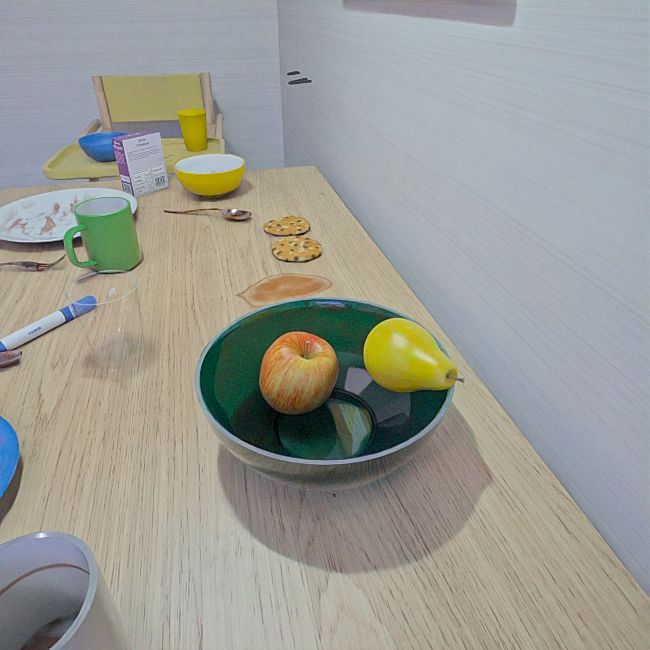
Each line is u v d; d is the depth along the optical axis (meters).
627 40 0.353
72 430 0.486
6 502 0.417
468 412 0.507
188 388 0.538
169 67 1.676
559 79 0.425
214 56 1.690
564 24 0.410
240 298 0.696
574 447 0.471
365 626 0.335
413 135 0.733
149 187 1.055
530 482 0.434
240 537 0.391
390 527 0.398
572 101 0.414
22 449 0.466
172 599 0.350
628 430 0.402
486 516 0.406
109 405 0.516
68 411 0.509
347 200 1.131
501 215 0.538
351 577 0.364
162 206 0.997
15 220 0.913
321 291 0.712
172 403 0.518
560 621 0.337
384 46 0.795
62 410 0.510
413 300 0.691
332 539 0.389
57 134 1.706
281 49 1.681
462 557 0.376
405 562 0.373
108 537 0.391
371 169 0.939
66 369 0.565
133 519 0.404
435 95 0.649
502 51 0.497
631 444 0.401
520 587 0.357
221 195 1.034
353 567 0.370
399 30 0.730
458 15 0.568
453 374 0.404
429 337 0.430
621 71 0.362
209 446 0.469
